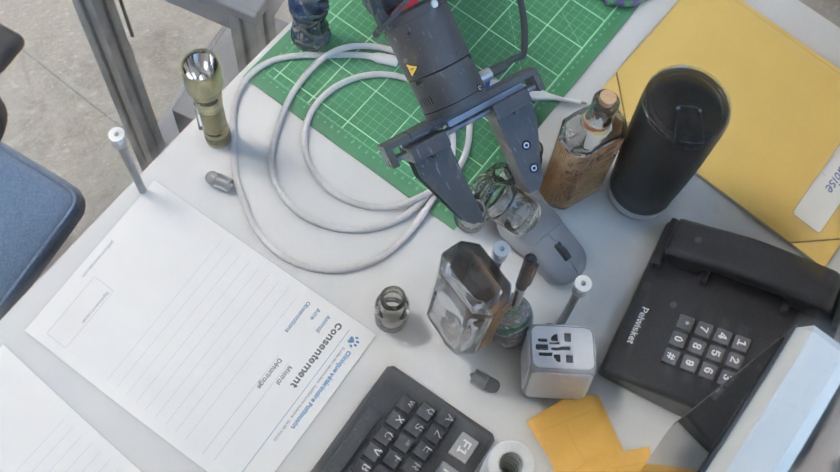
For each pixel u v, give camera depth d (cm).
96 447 100.0
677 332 103.9
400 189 112.5
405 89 117.4
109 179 191.2
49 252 138.0
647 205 108.4
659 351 103.7
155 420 101.4
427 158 86.7
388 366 104.0
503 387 104.7
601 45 121.2
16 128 194.4
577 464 100.9
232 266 108.1
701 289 106.1
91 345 104.0
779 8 125.2
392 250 109.3
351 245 109.9
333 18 120.7
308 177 112.7
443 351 105.9
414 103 116.7
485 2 122.7
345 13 121.0
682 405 101.1
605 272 110.2
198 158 113.0
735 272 102.5
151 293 106.5
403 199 112.3
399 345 105.9
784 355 63.4
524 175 89.1
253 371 103.9
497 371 105.4
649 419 104.2
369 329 106.4
